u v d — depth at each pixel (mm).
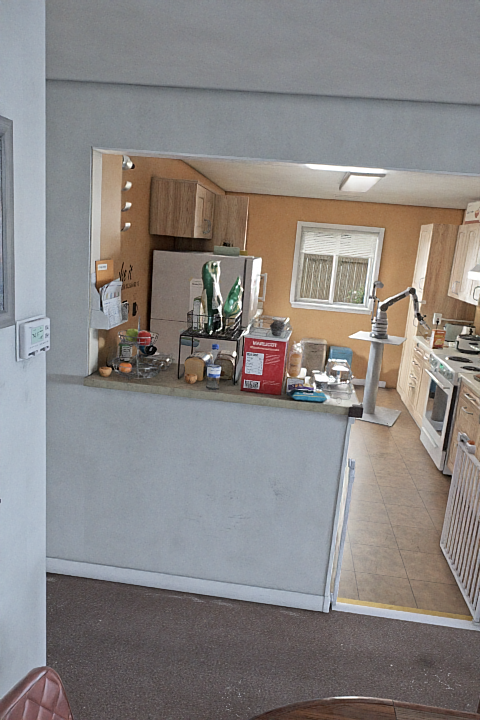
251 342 2496
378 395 6880
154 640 2426
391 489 4179
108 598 2677
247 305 3782
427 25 1450
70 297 2512
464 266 5433
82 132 2346
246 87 2180
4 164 1228
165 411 2583
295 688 2228
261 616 2640
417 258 6386
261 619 2619
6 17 1214
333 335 7236
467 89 1968
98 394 2602
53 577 2801
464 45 1565
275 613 2670
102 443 2655
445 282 5898
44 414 1615
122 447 2648
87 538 2781
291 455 2561
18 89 1293
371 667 2375
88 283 2491
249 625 2571
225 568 2730
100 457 2673
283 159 2279
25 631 1640
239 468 2604
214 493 2647
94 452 2671
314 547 2651
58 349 2574
